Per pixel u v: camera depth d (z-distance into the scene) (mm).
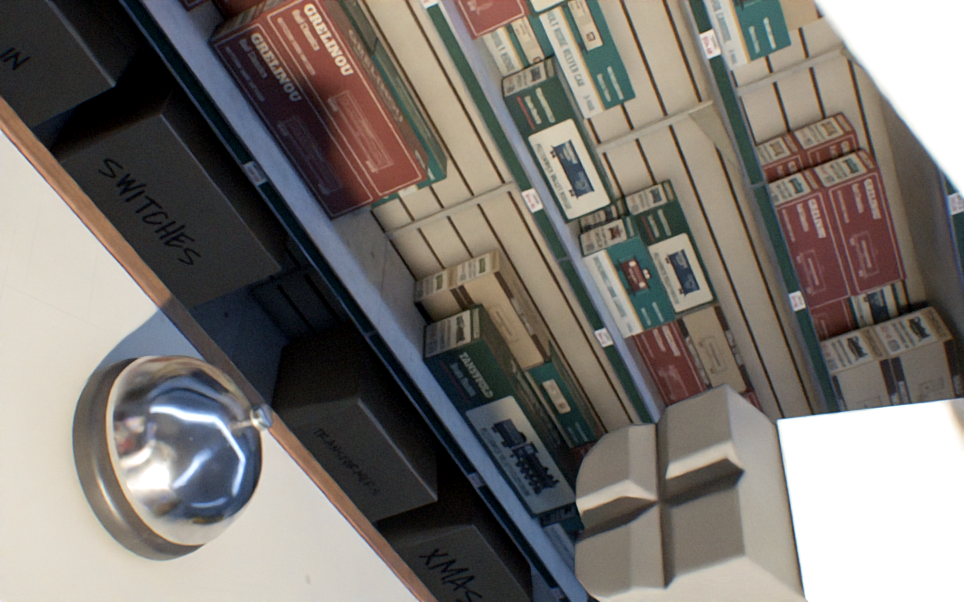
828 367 2127
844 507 80
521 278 2235
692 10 1471
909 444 83
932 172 1759
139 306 421
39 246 373
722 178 2066
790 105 1960
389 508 2223
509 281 2129
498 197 2086
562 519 2429
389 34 1848
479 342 2016
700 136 2001
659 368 2271
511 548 2468
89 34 1533
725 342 2221
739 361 2259
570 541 2477
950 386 2131
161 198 1675
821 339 2223
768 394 2479
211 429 355
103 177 1644
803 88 1937
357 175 1780
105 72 1536
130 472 340
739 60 1649
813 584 76
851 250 1909
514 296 2126
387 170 1773
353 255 1891
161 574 369
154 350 420
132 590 351
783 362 2409
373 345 1887
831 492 82
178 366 367
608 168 2050
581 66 1785
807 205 1841
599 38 1751
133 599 350
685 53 1892
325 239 1784
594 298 1854
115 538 347
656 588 78
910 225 2119
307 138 1729
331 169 1771
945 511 78
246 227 1721
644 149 2018
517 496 2332
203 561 397
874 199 1836
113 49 1587
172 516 347
